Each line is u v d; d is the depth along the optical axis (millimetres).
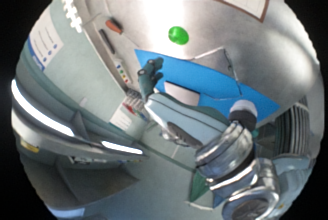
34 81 160
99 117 636
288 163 213
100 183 561
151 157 1311
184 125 97
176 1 144
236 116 258
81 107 469
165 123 111
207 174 79
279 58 119
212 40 191
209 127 86
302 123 261
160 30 228
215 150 77
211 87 321
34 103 164
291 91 141
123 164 1148
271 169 64
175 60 299
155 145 1376
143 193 1103
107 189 546
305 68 65
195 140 94
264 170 66
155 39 261
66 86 347
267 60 146
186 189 1102
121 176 920
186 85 379
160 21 204
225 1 101
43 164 212
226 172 70
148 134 1444
